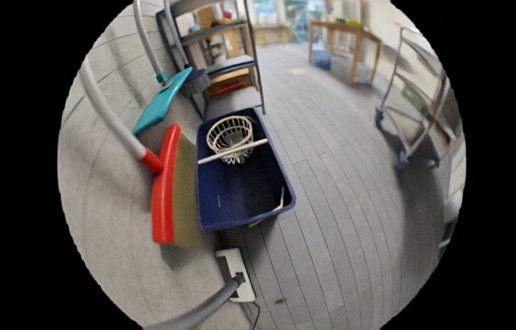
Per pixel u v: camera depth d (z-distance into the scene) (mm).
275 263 433
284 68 1481
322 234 470
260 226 533
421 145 393
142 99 236
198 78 455
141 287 63
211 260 358
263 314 277
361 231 429
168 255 193
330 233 465
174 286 142
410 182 458
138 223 156
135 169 195
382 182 527
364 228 432
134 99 200
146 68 229
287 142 762
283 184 392
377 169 575
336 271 357
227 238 515
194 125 651
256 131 656
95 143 80
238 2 1688
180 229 213
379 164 588
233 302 291
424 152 360
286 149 736
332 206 529
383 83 1269
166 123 370
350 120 809
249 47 757
